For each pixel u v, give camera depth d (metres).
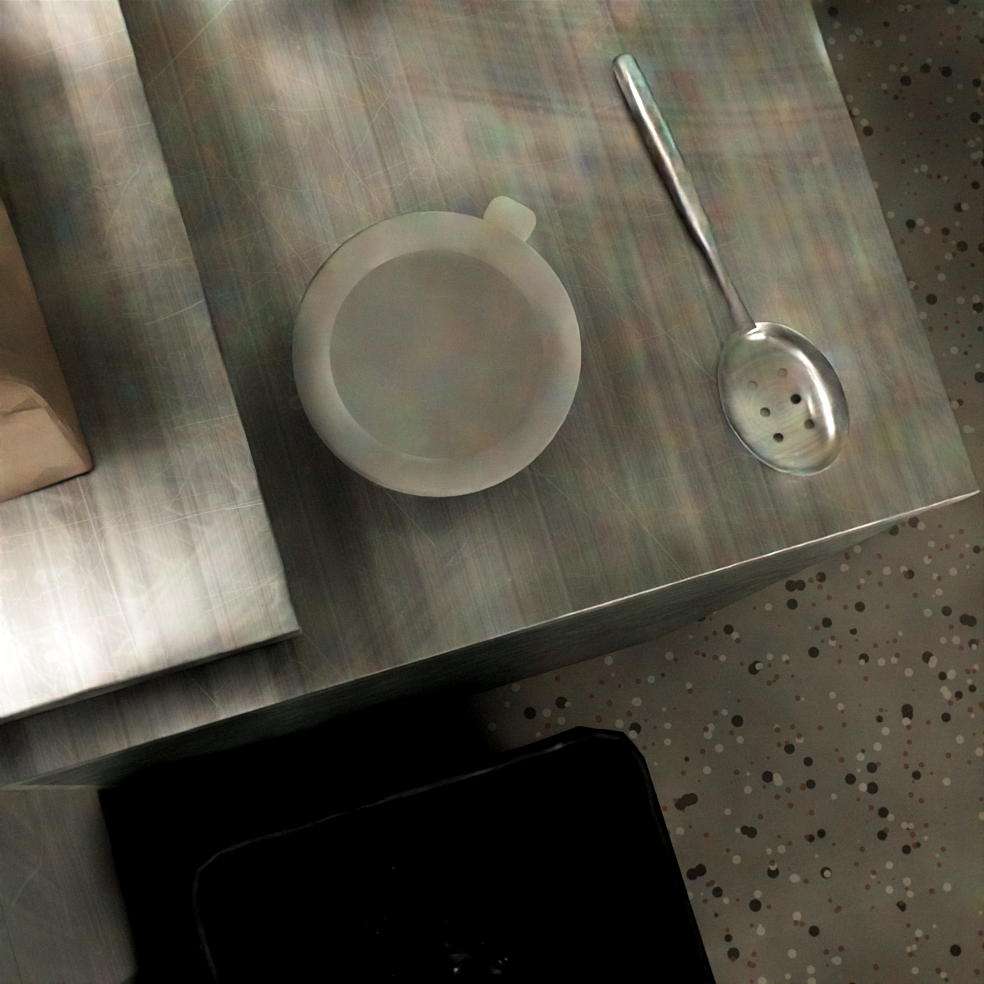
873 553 1.901
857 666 1.880
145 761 1.129
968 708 1.881
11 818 1.001
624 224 1.000
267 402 0.971
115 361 0.815
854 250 1.006
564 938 1.810
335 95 1.001
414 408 0.888
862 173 1.014
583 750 1.444
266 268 0.983
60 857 1.122
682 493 0.978
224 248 0.983
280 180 0.991
